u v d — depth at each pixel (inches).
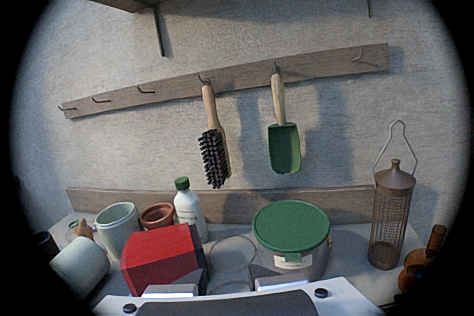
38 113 29.06
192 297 3.37
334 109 19.15
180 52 20.97
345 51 16.93
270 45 18.86
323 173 21.15
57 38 24.18
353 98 18.48
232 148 22.71
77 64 24.46
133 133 25.25
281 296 2.56
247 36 19.08
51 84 26.59
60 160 30.57
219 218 23.92
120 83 23.68
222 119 22.01
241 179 23.56
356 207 19.71
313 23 17.49
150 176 26.57
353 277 14.60
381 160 19.40
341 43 17.43
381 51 16.22
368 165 19.84
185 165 24.78
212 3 18.90
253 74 19.26
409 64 16.49
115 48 22.55
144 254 14.70
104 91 24.56
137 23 21.11
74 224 27.17
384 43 16.00
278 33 18.40
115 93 23.41
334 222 20.72
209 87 19.24
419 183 19.05
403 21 15.63
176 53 21.10
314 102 19.39
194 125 22.98
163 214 24.14
